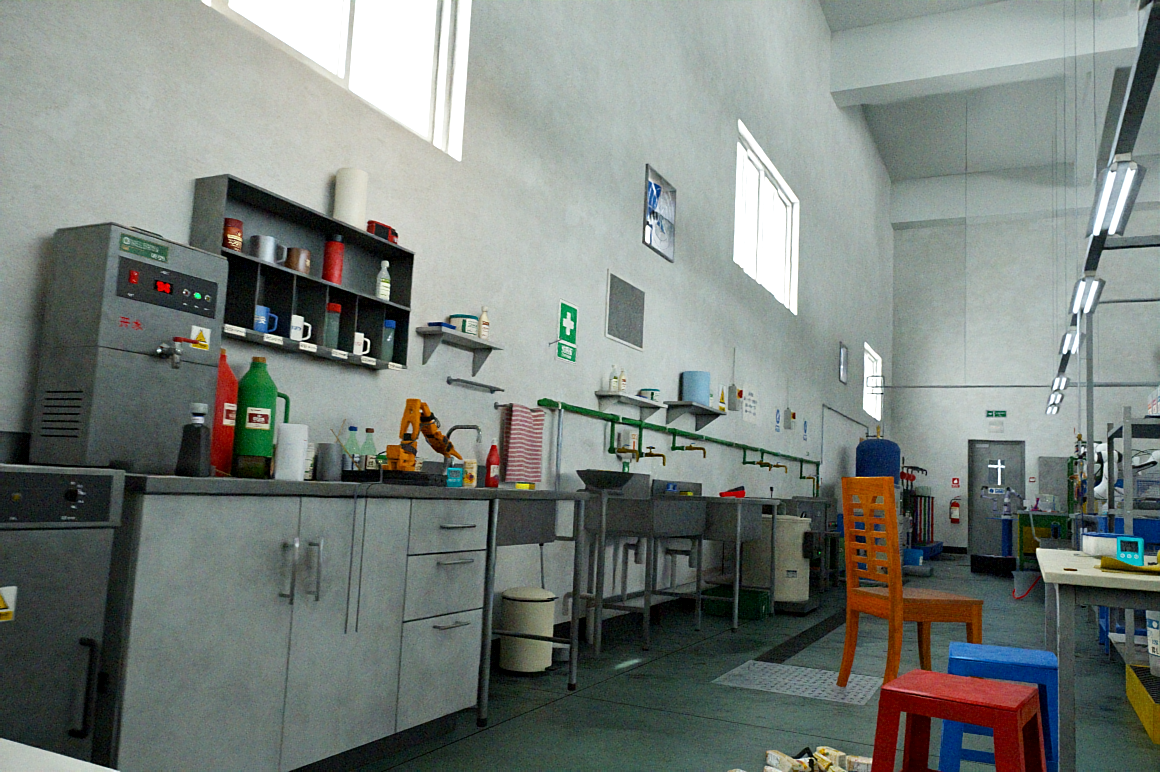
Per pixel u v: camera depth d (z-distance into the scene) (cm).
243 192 279.6
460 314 384.8
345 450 312.9
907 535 1250.9
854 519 423.0
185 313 235.6
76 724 180.5
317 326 304.1
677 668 443.3
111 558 196.9
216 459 258.2
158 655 198.1
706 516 585.6
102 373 214.3
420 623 284.2
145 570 195.2
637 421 567.2
